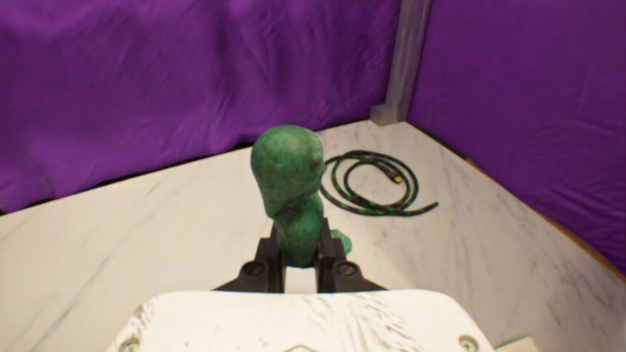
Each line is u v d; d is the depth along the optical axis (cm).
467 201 35.2
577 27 22.4
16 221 26.2
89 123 29.6
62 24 21.8
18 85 21.5
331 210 33.3
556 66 26.2
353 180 38.4
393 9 42.9
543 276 24.2
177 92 34.4
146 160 36.8
